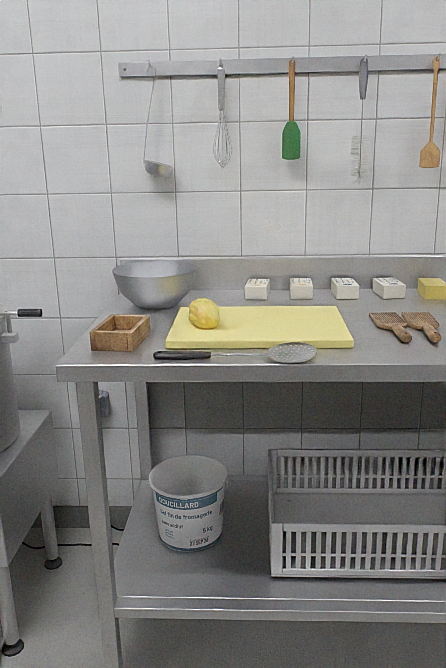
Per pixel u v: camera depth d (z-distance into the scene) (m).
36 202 1.898
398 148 1.806
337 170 1.832
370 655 1.658
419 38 1.716
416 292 1.836
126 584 1.581
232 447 2.124
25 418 1.859
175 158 1.841
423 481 2.034
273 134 1.809
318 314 1.547
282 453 1.910
